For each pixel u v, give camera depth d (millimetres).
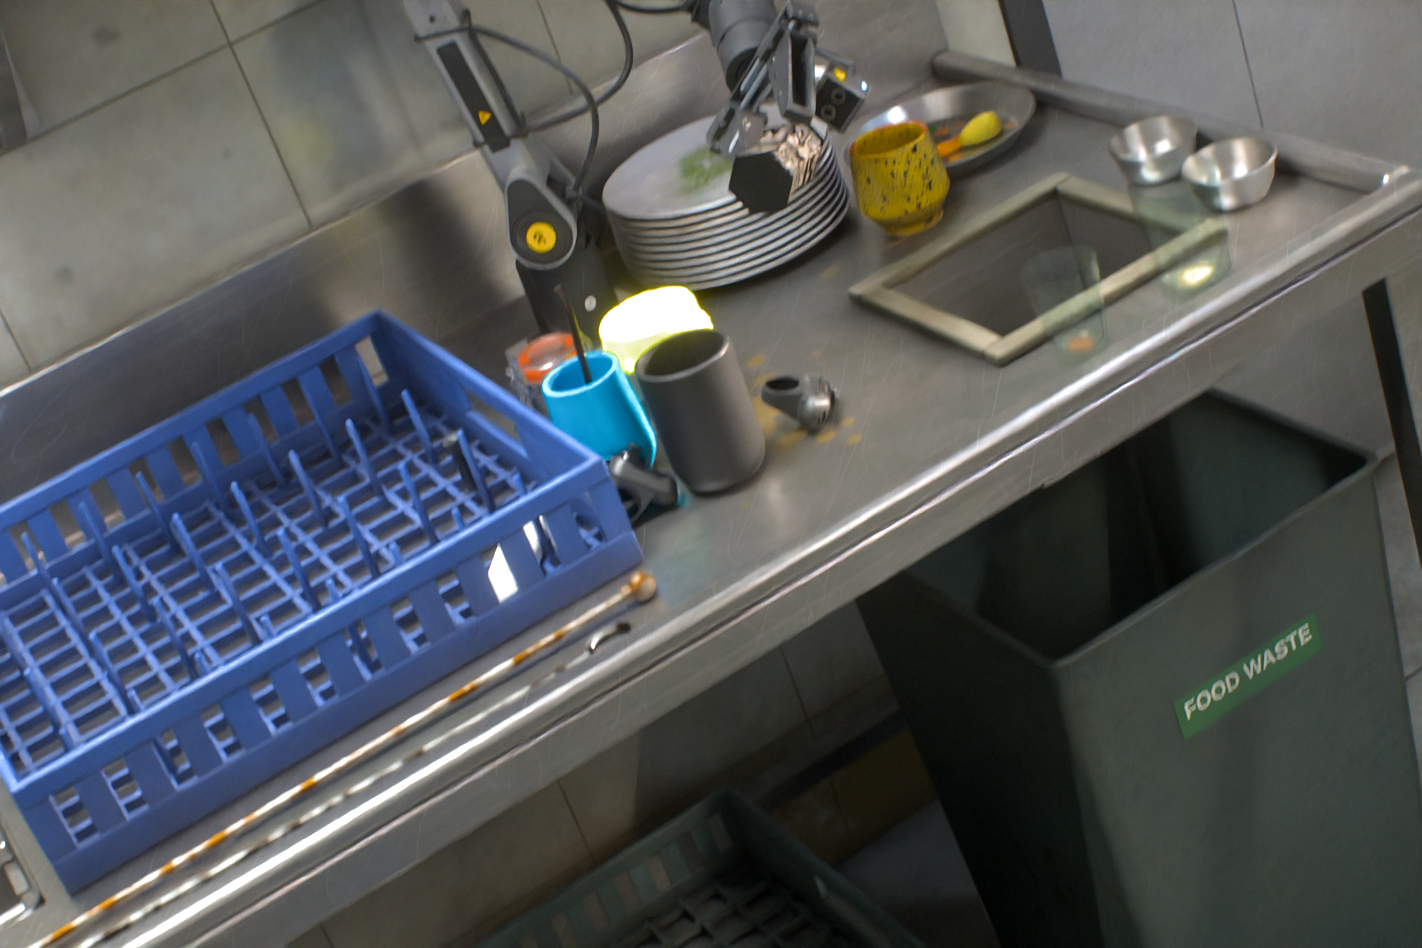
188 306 2237
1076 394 1819
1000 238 2163
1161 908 2113
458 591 1899
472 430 2109
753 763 2736
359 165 2305
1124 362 1832
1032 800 2181
